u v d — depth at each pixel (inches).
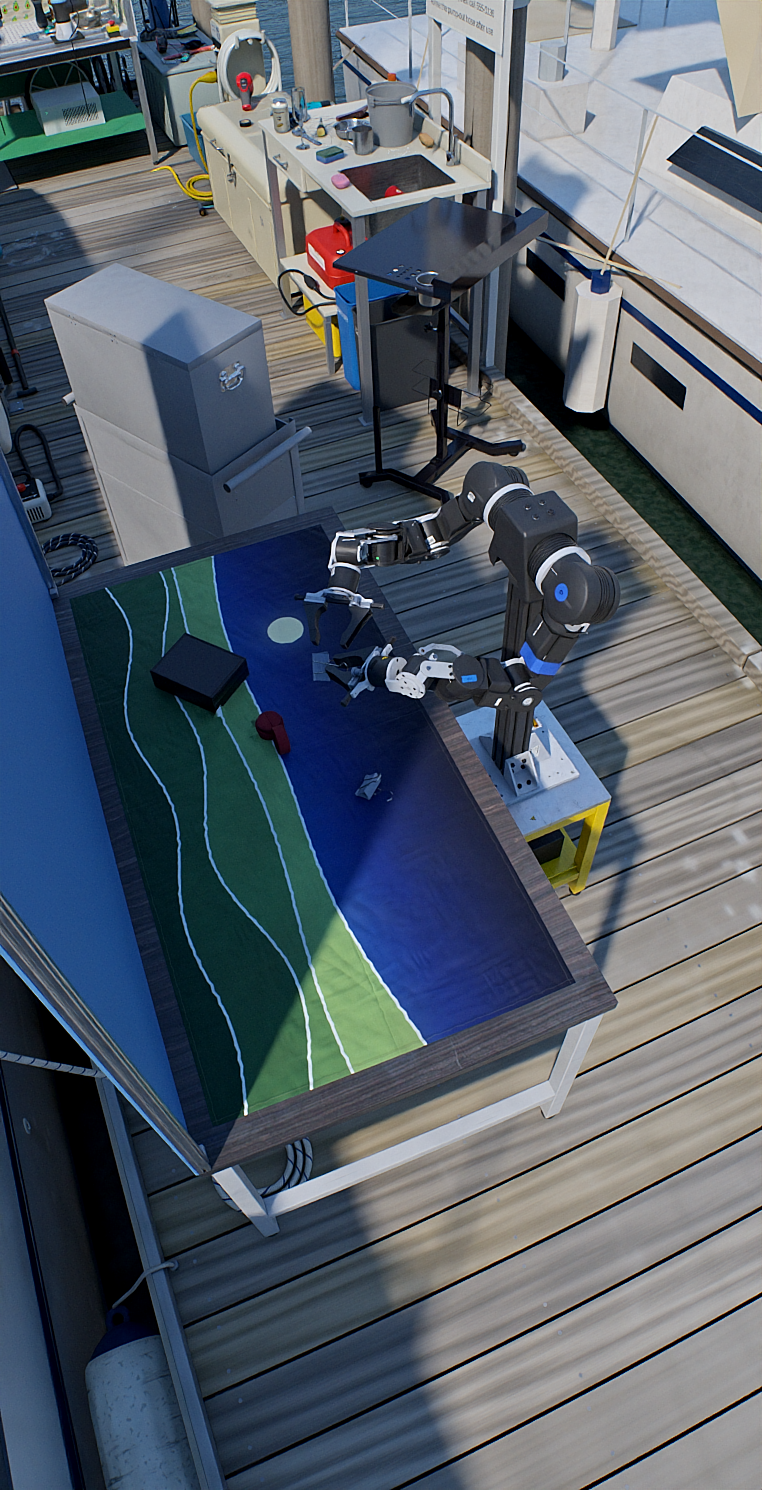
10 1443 64.24
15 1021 110.03
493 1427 70.09
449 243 116.50
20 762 44.70
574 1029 67.40
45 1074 117.03
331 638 84.24
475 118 136.19
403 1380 72.45
